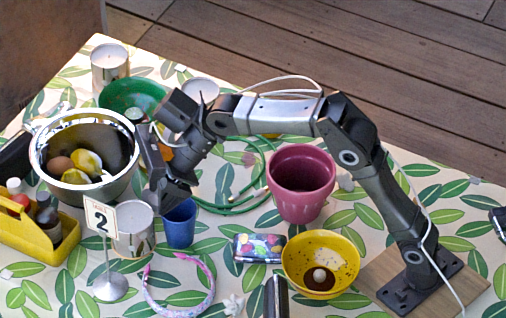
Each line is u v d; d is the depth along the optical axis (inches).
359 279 89.61
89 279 89.77
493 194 96.42
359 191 96.41
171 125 85.15
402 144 140.65
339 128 78.87
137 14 156.80
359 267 87.52
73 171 93.28
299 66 150.02
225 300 87.29
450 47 152.88
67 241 89.99
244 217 94.32
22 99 130.50
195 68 149.39
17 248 91.04
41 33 127.23
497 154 139.72
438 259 87.83
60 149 96.46
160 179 86.54
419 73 149.33
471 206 95.48
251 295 88.98
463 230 93.72
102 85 103.35
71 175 93.00
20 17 123.35
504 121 143.66
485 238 93.18
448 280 89.67
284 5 158.34
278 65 150.08
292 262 89.87
